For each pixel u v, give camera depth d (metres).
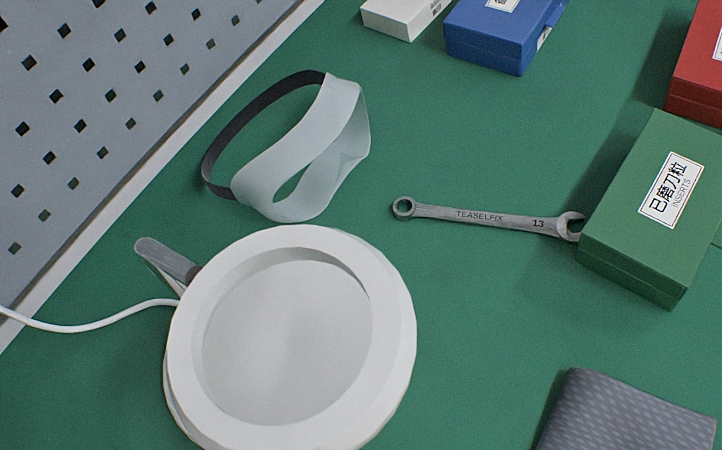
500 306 0.471
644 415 0.389
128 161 0.545
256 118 0.636
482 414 0.428
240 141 0.622
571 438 0.388
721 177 0.440
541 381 0.432
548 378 0.433
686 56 0.512
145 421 0.474
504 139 0.558
